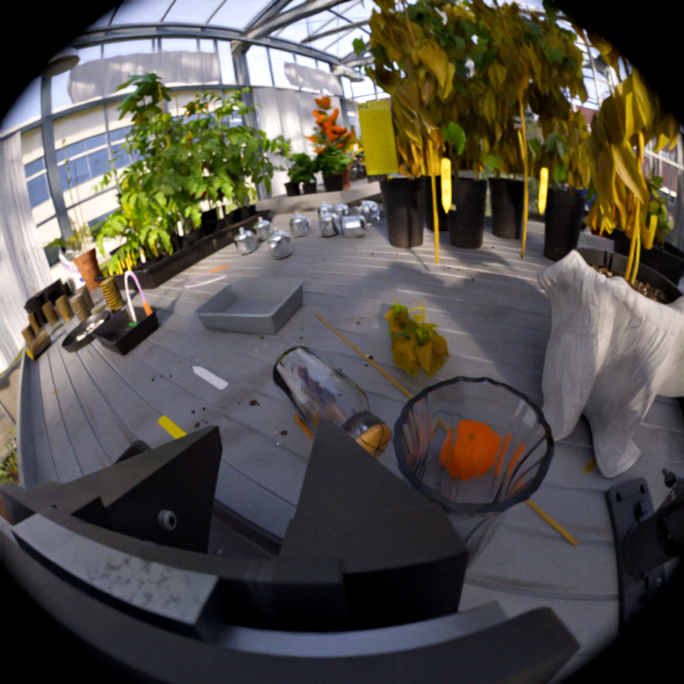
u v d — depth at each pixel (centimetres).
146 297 97.8
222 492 30.4
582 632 8.6
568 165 53.2
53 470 31.5
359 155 357.3
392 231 90.5
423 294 64.0
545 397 31.2
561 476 24.2
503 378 39.0
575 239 64.9
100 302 113.9
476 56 36.4
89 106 137.5
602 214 25.8
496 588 17.1
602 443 22.2
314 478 6.3
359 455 7.4
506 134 74.0
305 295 71.3
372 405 39.4
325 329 57.0
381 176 312.0
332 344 52.5
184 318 73.0
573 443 27.1
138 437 38.8
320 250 101.5
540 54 33.8
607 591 10.8
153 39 147.4
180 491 7.5
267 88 319.0
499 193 83.9
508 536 21.0
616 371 21.6
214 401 44.2
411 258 83.1
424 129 43.6
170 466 7.4
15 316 141.2
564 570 15.5
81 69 96.5
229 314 56.8
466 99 56.6
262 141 137.9
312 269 86.0
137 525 5.0
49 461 33.2
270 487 30.7
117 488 5.2
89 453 35.6
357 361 47.6
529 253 79.4
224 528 26.0
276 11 192.1
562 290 26.7
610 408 22.1
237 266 103.2
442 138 51.7
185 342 61.8
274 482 31.2
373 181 297.5
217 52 233.8
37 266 155.2
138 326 64.0
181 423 40.7
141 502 5.5
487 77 58.1
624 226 25.7
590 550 15.7
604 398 23.9
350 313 61.3
